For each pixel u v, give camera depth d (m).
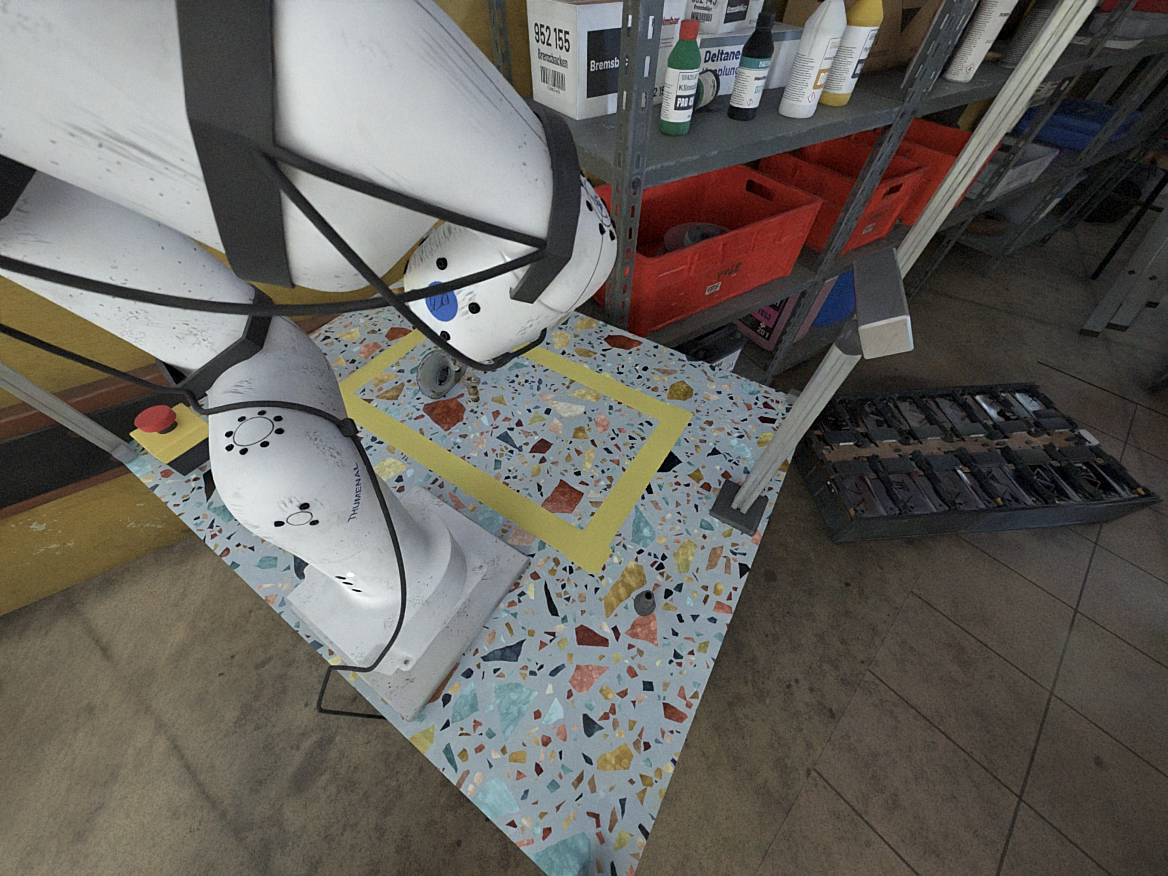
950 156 1.251
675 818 0.890
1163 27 1.417
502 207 0.154
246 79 0.108
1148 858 0.854
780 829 0.879
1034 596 1.184
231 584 1.198
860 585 1.203
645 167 0.658
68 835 0.870
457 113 0.131
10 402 0.837
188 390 0.259
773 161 1.308
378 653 0.361
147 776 0.930
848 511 1.213
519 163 0.151
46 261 0.207
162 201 0.128
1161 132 2.191
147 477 0.560
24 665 1.067
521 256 0.168
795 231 1.088
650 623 0.446
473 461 0.578
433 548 0.402
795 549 1.271
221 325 0.265
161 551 1.259
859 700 1.025
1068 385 1.724
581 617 0.450
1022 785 0.925
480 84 0.138
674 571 0.482
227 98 0.108
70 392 0.860
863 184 1.007
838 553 1.264
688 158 0.687
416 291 0.155
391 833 0.873
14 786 0.918
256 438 0.229
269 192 0.128
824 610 1.159
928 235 0.417
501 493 0.546
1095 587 1.201
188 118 0.107
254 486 0.223
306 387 0.270
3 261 0.111
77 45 0.099
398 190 0.138
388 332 0.758
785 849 0.860
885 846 0.863
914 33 1.063
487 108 0.139
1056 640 1.112
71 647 1.093
